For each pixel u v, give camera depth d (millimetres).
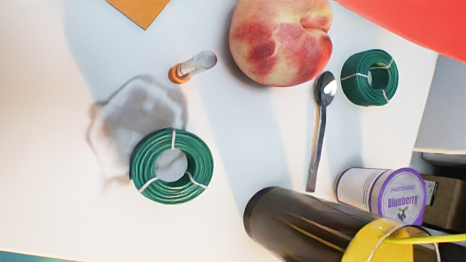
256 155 306
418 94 399
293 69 236
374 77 360
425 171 1368
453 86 421
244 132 299
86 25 240
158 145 242
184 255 280
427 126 430
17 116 224
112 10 247
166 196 246
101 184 250
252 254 309
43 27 229
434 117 427
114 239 255
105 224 252
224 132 291
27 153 228
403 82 386
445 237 187
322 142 327
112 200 253
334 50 340
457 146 391
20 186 227
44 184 233
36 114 229
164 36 265
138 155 237
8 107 222
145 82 260
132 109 256
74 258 244
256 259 311
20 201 227
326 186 343
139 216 263
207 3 279
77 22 238
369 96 330
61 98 235
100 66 246
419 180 304
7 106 222
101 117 248
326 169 342
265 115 308
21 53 224
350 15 347
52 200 236
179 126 273
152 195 242
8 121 222
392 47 376
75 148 241
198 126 281
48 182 234
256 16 229
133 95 256
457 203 1144
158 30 263
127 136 256
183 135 249
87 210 246
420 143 429
